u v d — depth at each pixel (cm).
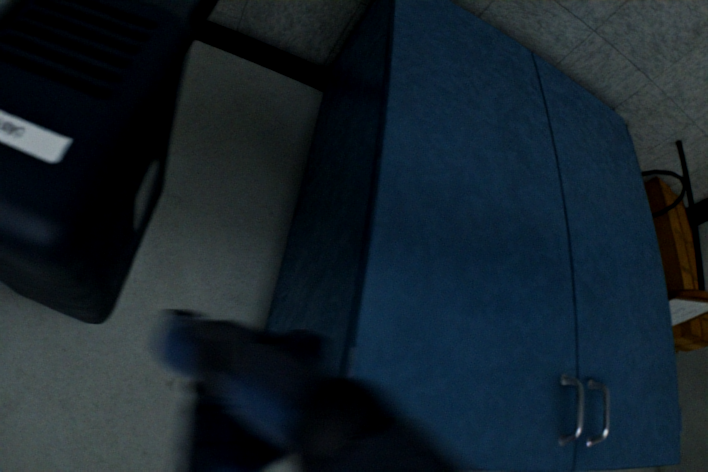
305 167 112.4
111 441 67.8
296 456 6.5
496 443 45.4
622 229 77.7
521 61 93.8
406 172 62.0
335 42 122.8
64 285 20.7
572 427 49.9
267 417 7.2
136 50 21.6
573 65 103.5
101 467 64.7
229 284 90.9
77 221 17.2
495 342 52.9
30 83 18.7
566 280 63.5
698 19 75.5
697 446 90.3
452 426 45.1
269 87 121.8
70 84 19.4
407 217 58.0
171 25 23.7
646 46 88.9
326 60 129.8
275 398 7.3
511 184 69.6
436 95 73.7
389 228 56.1
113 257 27.1
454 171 65.8
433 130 68.7
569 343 57.2
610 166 88.0
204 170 102.3
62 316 75.9
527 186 71.0
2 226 15.7
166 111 27.2
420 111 69.9
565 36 97.0
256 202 102.8
